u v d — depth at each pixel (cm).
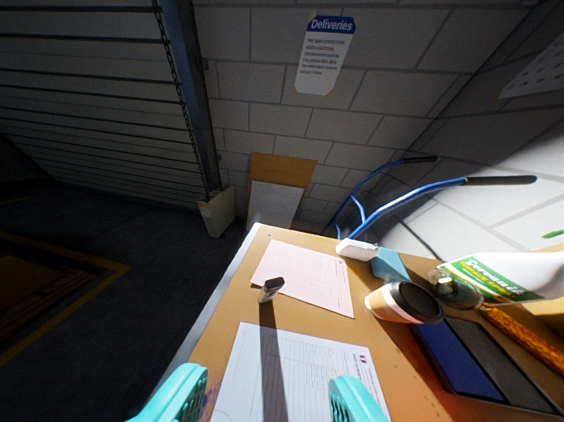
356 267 34.2
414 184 70.9
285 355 19.7
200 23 65.4
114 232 130.2
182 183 135.8
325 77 68.9
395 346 21.8
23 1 69.7
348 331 22.8
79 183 175.4
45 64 87.6
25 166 194.4
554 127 35.4
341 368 19.1
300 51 64.8
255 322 22.7
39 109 111.9
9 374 57.8
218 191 114.8
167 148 112.0
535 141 37.5
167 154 114.9
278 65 69.8
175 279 98.1
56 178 179.0
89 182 168.5
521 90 43.1
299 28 60.2
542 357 21.8
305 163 101.8
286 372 18.3
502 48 51.9
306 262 34.0
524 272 24.4
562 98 35.5
